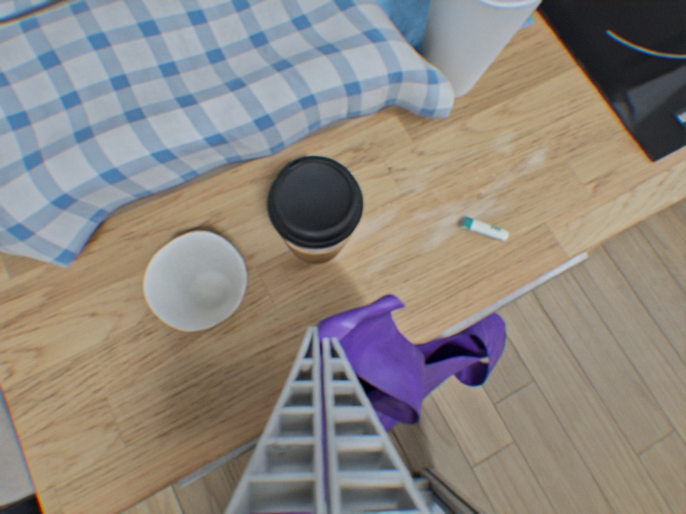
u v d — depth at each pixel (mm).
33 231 306
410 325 385
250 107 318
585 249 414
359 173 421
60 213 308
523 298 1328
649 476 1217
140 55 331
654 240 1404
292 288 388
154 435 350
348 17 341
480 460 1199
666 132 448
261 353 372
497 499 1176
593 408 1254
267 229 401
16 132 303
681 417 1262
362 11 342
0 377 355
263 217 404
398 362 294
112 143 301
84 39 327
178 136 309
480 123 444
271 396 363
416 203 416
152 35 334
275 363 370
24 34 326
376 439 146
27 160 295
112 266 384
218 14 345
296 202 296
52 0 335
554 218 421
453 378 1253
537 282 447
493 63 464
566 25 477
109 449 345
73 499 335
